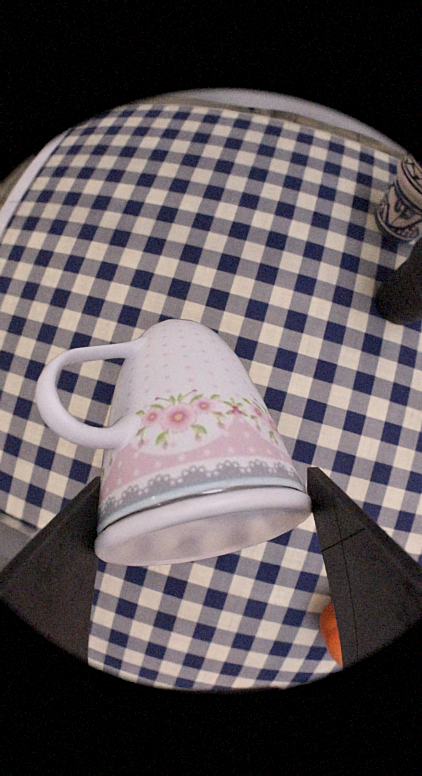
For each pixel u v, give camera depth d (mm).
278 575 259
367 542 60
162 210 295
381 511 264
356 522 66
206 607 257
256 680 247
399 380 275
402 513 263
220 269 288
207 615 256
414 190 210
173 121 309
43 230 296
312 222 292
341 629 70
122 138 307
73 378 279
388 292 253
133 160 303
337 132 1113
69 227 295
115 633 254
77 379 279
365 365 277
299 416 273
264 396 275
